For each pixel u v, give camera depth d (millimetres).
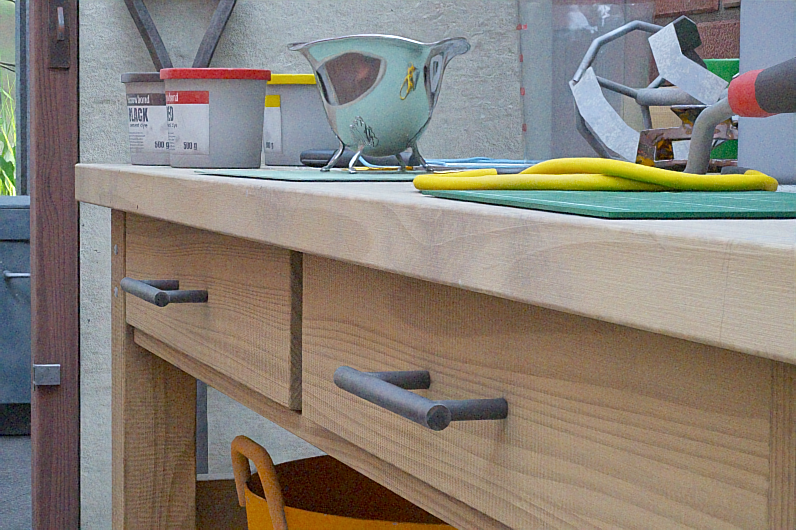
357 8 2319
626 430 771
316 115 1853
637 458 762
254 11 2281
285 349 1280
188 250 1571
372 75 1379
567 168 997
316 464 1866
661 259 664
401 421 1046
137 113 1840
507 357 895
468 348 944
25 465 4683
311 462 1861
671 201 845
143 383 1863
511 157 2386
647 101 1579
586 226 725
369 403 1102
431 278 896
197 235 1538
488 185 1000
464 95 2364
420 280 1013
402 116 1390
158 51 2209
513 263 796
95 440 2258
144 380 1863
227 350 1442
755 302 601
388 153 1418
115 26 2236
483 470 927
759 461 668
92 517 2264
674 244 654
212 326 1490
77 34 2236
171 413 1873
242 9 2277
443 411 869
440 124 2357
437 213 886
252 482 1738
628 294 690
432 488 1024
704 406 707
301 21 2299
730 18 1949
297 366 1274
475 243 839
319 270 1198
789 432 644
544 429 853
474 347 936
